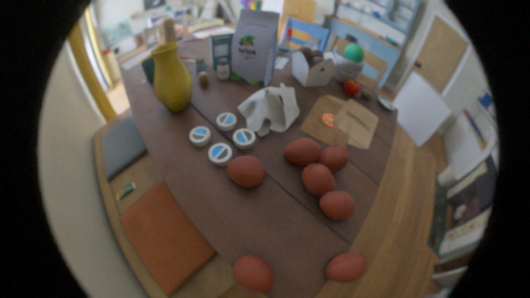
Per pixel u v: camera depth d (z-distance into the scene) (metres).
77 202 0.280
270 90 0.388
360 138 0.439
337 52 0.605
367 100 0.591
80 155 0.435
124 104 1.477
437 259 0.734
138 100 0.442
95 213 0.372
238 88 0.512
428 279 0.628
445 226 0.943
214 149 0.340
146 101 0.441
